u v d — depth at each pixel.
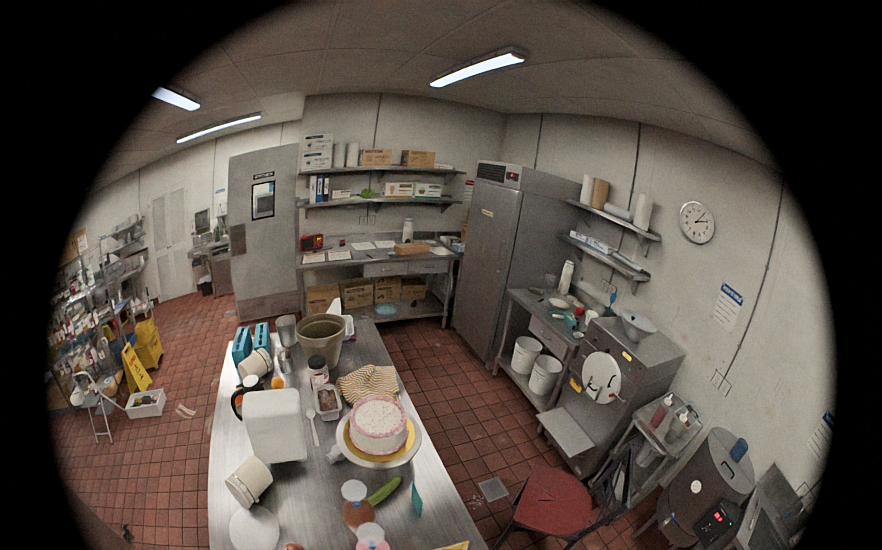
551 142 2.398
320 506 0.941
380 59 1.211
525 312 2.884
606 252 2.112
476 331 3.104
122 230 2.460
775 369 0.956
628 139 1.590
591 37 0.512
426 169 2.791
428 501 1.025
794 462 0.744
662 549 1.623
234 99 1.325
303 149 2.187
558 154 2.385
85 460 1.193
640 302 2.067
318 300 3.116
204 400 2.321
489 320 2.853
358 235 3.232
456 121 2.742
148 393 2.038
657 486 2.022
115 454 1.467
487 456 2.340
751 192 0.794
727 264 1.215
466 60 1.206
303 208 2.796
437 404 2.729
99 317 1.626
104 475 1.240
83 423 1.463
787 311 0.799
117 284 2.646
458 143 2.947
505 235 2.384
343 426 1.092
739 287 1.164
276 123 3.068
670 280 1.742
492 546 1.750
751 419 1.170
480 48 0.968
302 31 0.589
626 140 1.614
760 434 1.081
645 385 1.589
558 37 0.619
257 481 0.861
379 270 2.942
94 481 1.124
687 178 1.266
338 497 0.984
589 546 1.734
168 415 2.058
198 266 3.892
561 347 2.152
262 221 2.819
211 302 3.813
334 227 3.088
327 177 2.475
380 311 3.386
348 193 2.786
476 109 2.688
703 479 1.156
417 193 2.988
